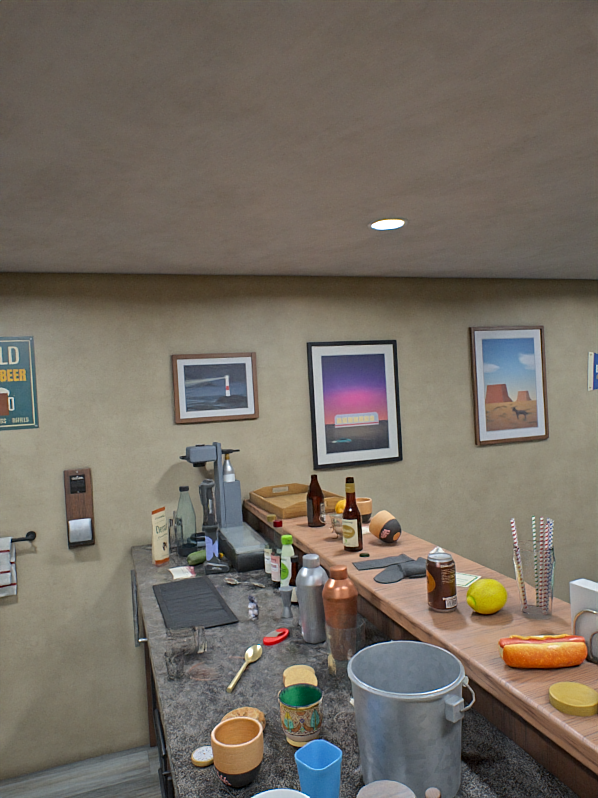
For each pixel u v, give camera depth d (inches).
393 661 42.50
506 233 89.66
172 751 43.12
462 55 39.80
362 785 38.33
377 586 58.35
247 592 76.40
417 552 69.26
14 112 44.20
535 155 58.59
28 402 98.08
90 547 101.26
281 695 44.31
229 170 58.09
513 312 130.94
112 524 102.48
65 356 100.11
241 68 39.90
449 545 125.09
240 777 38.01
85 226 74.10
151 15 33.84
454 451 125.64
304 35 36.56
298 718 42.25
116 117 45.86
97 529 101.65
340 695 49.65
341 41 37.42
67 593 100.00
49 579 99.07
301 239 86.47
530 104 47.53
